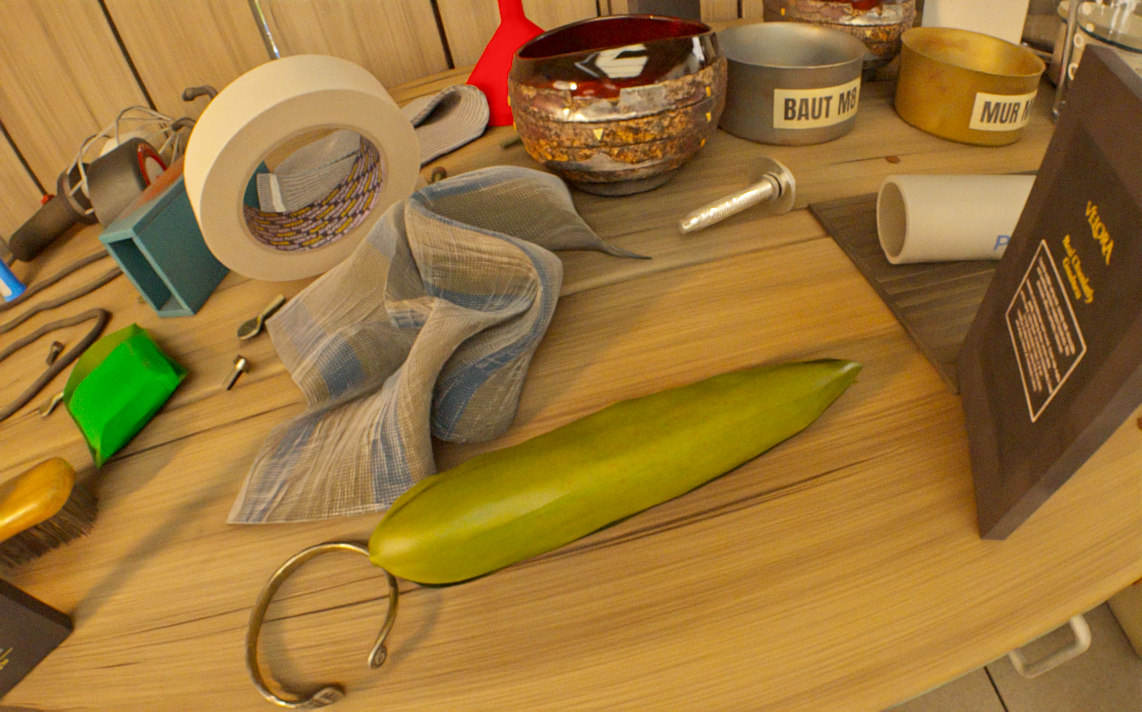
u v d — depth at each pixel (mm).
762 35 375
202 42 396
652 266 277
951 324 236
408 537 145
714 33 272
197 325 275
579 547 184
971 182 238
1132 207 103
